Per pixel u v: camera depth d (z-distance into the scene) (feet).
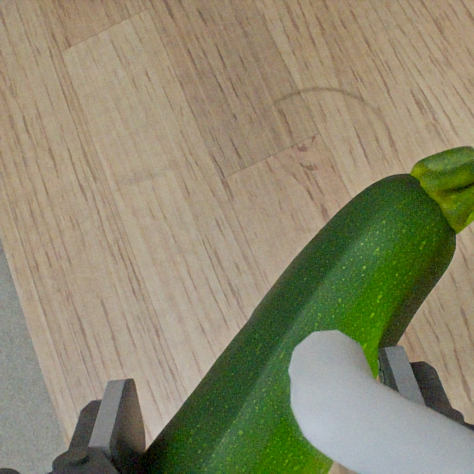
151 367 1.085
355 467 0.221
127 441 0.724
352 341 0.258
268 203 1.114
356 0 1.173
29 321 1.143
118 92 1.214
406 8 1.152
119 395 0.753
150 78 1.209
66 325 1.128
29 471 4.177
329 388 0.221
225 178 1.138
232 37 1.199
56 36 1.269
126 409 0.739
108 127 1.201
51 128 1.222
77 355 1.112
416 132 1.097
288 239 1.094
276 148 1.134
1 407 4.310
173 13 1.233
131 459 0.730
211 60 1.196
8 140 1.234
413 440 0.215
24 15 1.295
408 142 1.096
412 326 1.027
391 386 0.704
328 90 1.142
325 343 0.247
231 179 1.136
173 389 1.070
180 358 1.080
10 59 1.276
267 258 1.093
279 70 1.167
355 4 1.171
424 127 1.097
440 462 0.215
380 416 0.216
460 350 1.005
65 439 1.085
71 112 1.223
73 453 0.656
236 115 1.162
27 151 1.220
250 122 1.154
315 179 1.109
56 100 1.235
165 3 1.242
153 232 1.139
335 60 1.153
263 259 1.094
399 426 0.215
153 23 1.236
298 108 1.144
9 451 4.231
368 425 0.215
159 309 1.105
